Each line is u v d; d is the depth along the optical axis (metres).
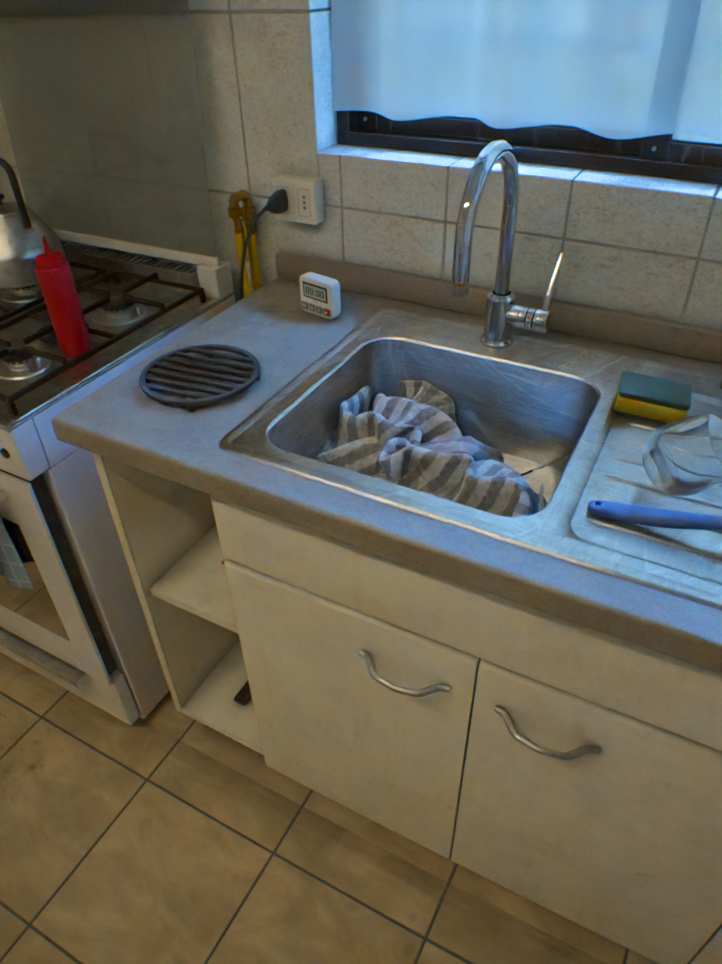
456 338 1.131
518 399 1.088
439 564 0.747
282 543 0.915
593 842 0.963
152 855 1.350
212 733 1.566
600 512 0.769
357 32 1.154
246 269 1.339
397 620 0.889
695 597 0.671
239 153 1.270
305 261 1.311
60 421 0.961
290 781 1.470
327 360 1.079
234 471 0.857
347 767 1.196
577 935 1.220
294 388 1.012
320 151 1.205
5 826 1.398
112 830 1.391
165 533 1.247
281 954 1.208
